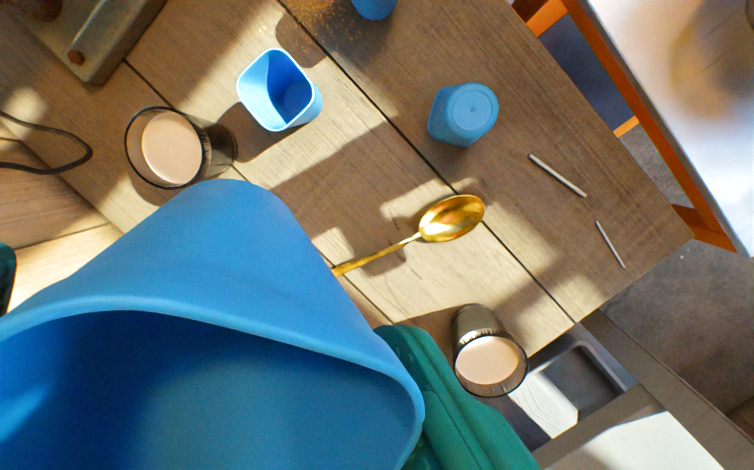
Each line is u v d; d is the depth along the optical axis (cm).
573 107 41.5
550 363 71.2
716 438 32.2
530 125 42.2
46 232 40.8
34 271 36.7
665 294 126.6
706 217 43.5
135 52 42.9
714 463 40.6
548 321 48.2
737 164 38.7
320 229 46.9
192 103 43.9
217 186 10.9
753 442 29.9
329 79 42.3
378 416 7.1
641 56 36.7
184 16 41.6
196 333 11.9
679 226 44.1
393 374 5.4
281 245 8.0
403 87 42.0
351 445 7.5
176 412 9.3
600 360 70.4
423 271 47.5
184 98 43.8
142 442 8.2
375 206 45.7
